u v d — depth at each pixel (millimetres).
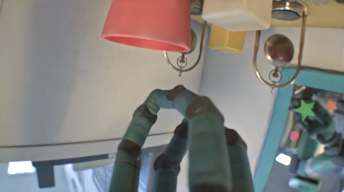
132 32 158
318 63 259
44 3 226
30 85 240
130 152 126
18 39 215
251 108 364
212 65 451
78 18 265
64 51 263
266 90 339
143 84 370
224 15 113
